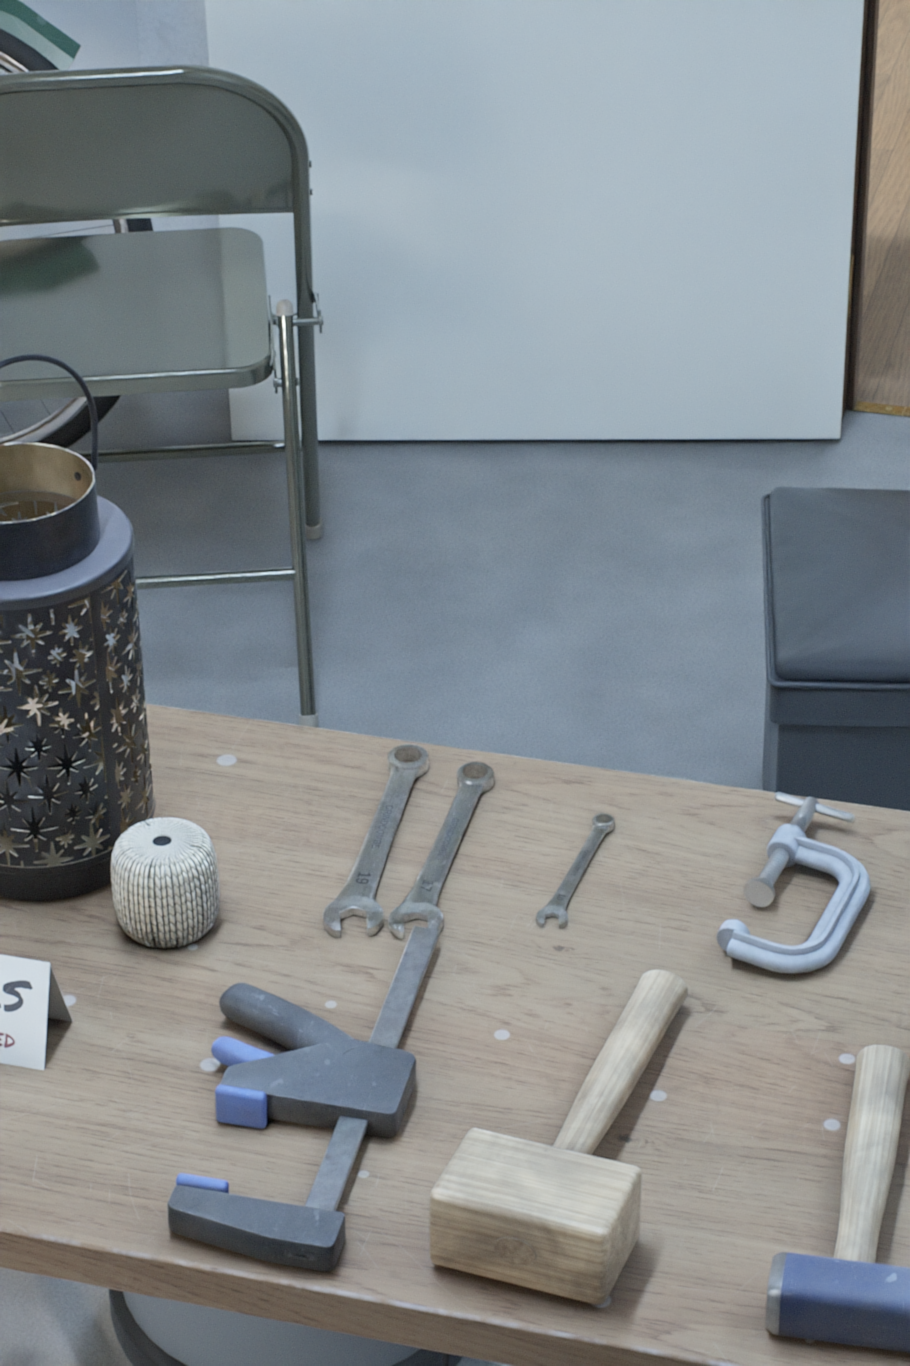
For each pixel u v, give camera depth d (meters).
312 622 4.030
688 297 4.282
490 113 4.151
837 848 2.309
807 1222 1.972
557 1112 2.067
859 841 2.316
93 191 3.654
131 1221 1.988
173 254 3.924
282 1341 2.736
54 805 2.226
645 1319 1.903
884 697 3.201
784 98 4.124
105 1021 2.159
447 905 2.262
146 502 4.307
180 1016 2.162
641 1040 2.082
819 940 2.183
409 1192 2.005
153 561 4.171
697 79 4.115
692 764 3.736
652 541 4.184
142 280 3.869
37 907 2.272
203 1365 2.779
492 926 2.240
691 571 4.115
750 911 2.247
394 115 4.158
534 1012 2.156
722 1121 2.055
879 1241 1.956
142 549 4.199
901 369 4.589
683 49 4.094
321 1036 2.099
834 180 4.183
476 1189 1.916
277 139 3.627
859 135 4.249
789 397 4.357
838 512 3.446
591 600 4.060
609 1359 1.894
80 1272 1.985
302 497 3.746
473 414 4.390
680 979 2.145
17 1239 1.985
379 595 4.083
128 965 2.211
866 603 3.281
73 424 4.278
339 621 4.031
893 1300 1.856
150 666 3.950
